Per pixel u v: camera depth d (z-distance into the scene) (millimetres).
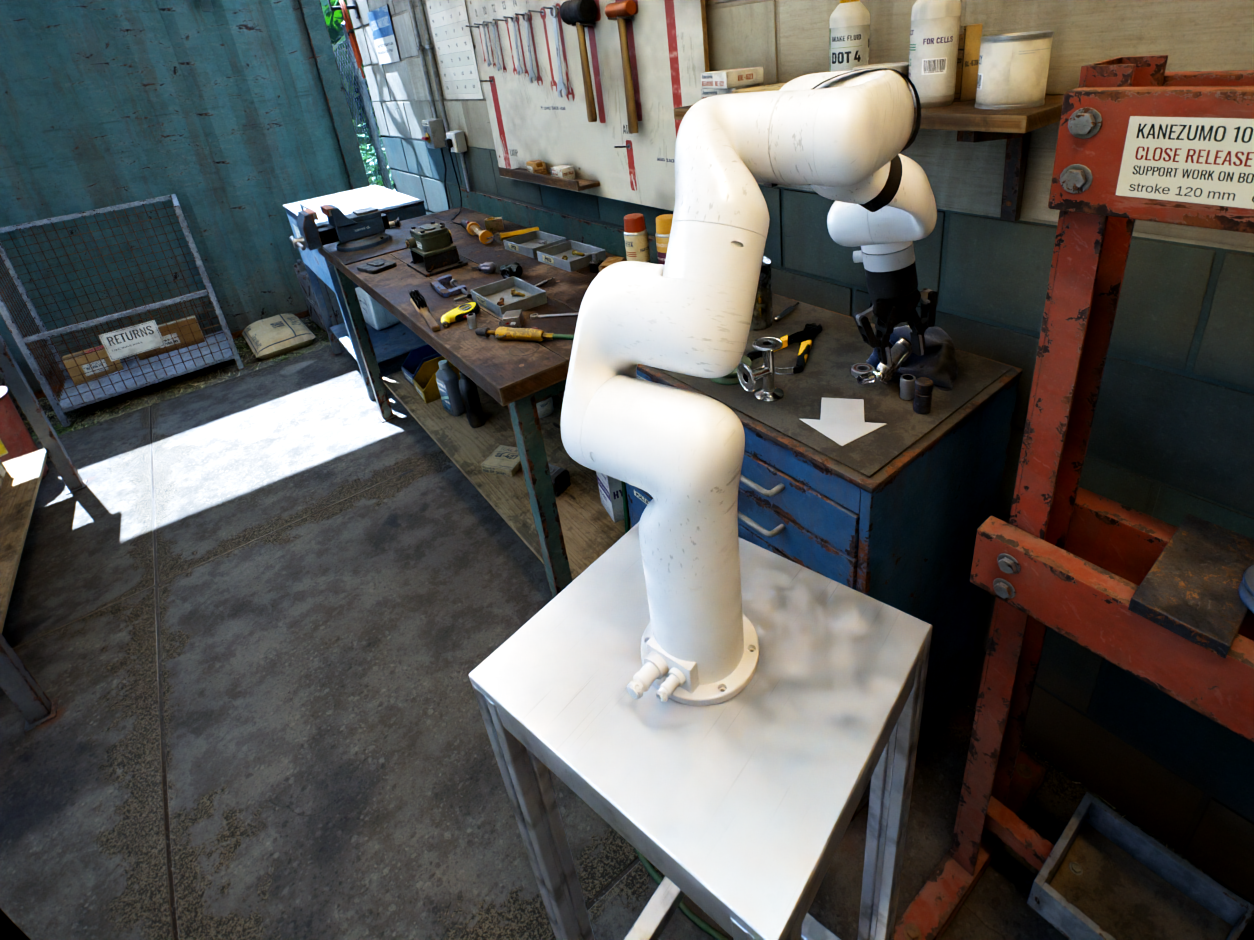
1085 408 825
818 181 561
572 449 583
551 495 1546
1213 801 1102
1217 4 782
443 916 1234
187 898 1301
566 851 813
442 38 2674
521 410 1428
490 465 2242
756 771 553
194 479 2770
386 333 3610
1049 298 729
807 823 511
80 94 3553
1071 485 873
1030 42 832
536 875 829
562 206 2322
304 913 1260
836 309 1450
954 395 1048
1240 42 777
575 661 676
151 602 2109
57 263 3663
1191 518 806
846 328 1321
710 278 521
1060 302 720
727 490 538
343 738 1600
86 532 2499
